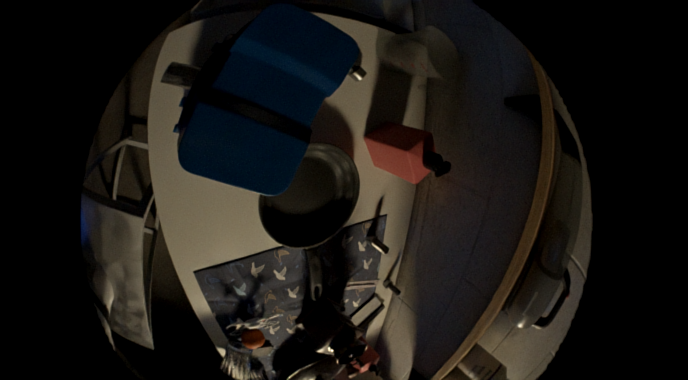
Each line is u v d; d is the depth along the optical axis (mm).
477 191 472
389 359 923
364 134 475
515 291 287
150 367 1247
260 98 145
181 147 124
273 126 156
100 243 248
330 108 410
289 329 617
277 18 110
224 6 207
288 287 546
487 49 293
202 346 1562
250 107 143
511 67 261
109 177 704
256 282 490
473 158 460
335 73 158
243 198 400
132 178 839
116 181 680
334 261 588
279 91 150
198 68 168
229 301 471
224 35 236
